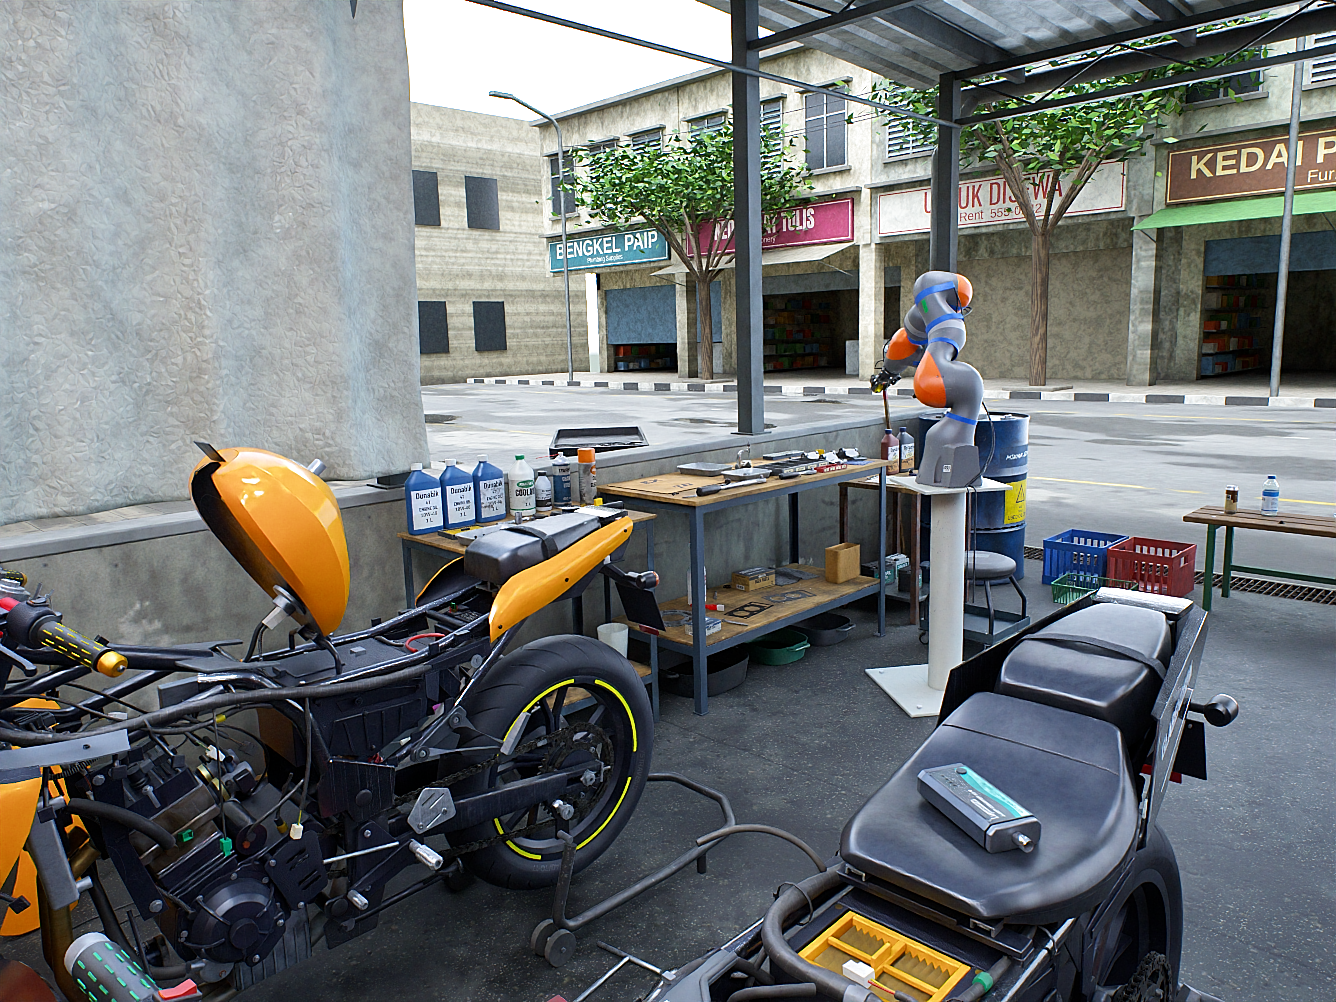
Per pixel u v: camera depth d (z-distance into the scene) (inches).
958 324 136.17
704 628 133.48
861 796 110.28
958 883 37.87
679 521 160.05
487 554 82.74
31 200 92.52
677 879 94.62
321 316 111.54
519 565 82.11
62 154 93.62
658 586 158.00
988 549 196.46
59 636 52.09
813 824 104.36
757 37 163.78
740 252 169.15
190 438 105.89
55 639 52.05
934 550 137.76
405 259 119.09
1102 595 59.09
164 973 63.47
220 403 106.01
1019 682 49.63
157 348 103.40
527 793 83.20
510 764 87.93
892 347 153.91
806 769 117.46
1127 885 42.89
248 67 105.63
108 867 99.93
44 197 93.09
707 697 135.39
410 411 122.02
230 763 68.36
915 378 134.79
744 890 92.42
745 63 162.61
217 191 103.77
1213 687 139.64
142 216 100.80
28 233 92.68
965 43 198.04
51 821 57.60
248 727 111.59
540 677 86.13
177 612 104.75
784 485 141.95
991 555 159.62
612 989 78.99
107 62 96.39
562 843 91.62
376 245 117.09
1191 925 85.06
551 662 87.23
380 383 119.31
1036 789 44.31
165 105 100.61
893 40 202.51
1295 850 96.49
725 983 36.82
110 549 99.44
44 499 96.01
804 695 141.25
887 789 45.88
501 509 127.84
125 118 98.94
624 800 95.53
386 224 117.55
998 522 195.74
